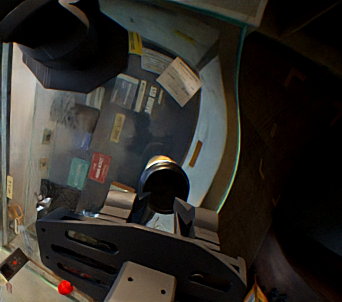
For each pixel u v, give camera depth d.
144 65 0.254
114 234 0.066
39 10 0.069
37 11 0.071
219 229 0.590
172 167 0.120
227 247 0.533
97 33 0.103
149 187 0.149
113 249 0.098
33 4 0.061
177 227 0.095
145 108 0.351
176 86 0.105
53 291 0.654
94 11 0.077
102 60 0.153
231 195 0.421
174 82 0.103
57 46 0.131
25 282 0.798
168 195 0.135
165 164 0.127
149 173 0.142
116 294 0.053
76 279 0.101
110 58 0.143
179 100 0.116
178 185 0.122
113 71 0.156
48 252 0.111
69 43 0.120
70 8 0.070
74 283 0.105
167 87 0.118
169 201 0.137
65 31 0.109
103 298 0.089
